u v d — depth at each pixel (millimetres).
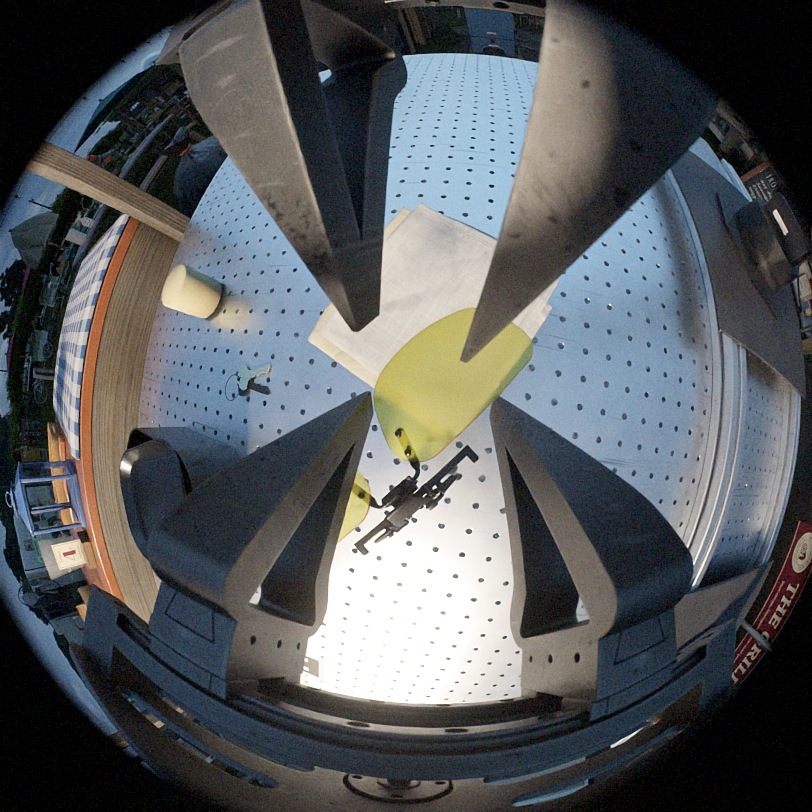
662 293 203
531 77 226
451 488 249
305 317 286
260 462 56
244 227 319
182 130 384
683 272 192
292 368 287
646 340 210
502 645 228
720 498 144
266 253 305
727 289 137
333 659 271
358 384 271
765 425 143
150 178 1184
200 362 323
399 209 269
